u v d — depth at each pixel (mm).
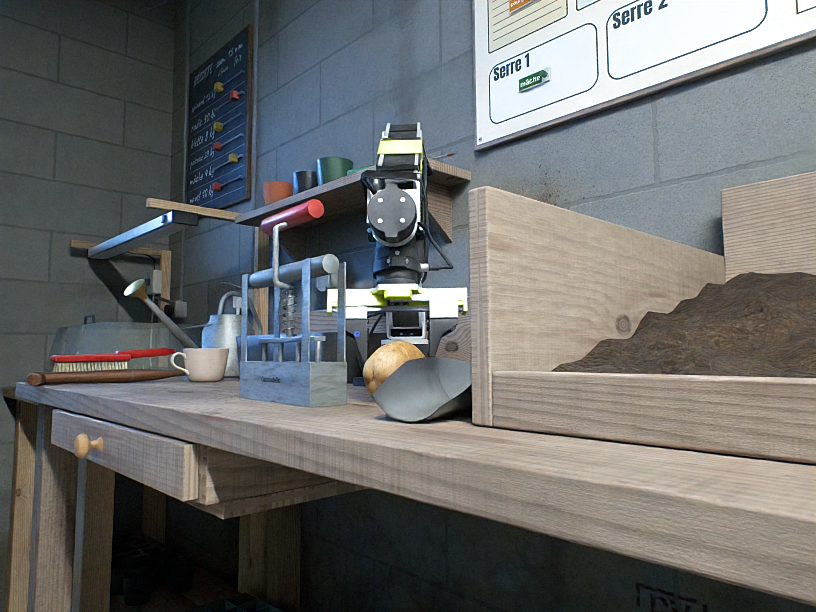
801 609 810
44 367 2220
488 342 474
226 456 627
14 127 2208
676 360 481
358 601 1498
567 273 560
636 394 381
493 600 1189
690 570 249
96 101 2413
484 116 1255
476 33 1286
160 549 2010
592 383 404
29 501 2071
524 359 503
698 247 934
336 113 1690
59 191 2296
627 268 647
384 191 734
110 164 2432
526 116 1174
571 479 292
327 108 1725
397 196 731
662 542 258
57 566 1260
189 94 2450
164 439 663
